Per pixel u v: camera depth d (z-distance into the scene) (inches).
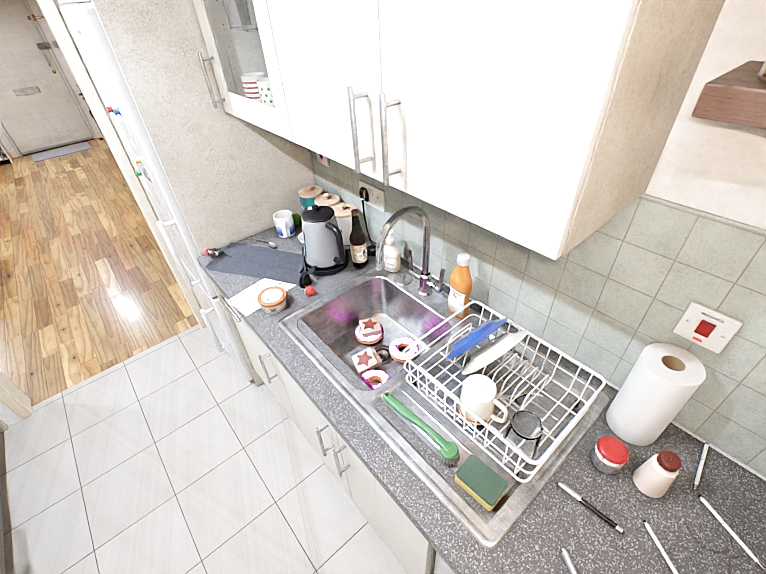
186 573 57.52
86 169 194.75
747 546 27.51
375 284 55.37
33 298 112.41
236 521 62.92
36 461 72.50
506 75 19.83
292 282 54.42
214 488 67.26
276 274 56.03
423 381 40.52
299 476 68.28
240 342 74.89
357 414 37.63
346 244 61.49
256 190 62.30
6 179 189.60
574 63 17.13
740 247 25.57
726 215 25.67
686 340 31.09
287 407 67.85
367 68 27.57
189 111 50.70
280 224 62.47
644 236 30.04
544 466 32.73
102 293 112.77
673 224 28.09
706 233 26.73
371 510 50.64
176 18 45.22
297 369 42.35
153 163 51.75
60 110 219.13
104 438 75.75
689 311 29.59
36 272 123.11
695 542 27.90
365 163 33.04
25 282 119.01
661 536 28.32
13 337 99.70
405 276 53.92
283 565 57.81
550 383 39.58
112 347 95.29
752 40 21.17
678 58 20.55
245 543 60.34
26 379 88.41
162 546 60.45
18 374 89.70
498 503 30.80
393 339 54.16
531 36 18.02
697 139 25.06
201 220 58.61
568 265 36.55
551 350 42.79
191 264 66.50
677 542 27.96
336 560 58.03
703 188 26.00
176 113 49.82
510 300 44.64
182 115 50.38
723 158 24.47
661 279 30.49
